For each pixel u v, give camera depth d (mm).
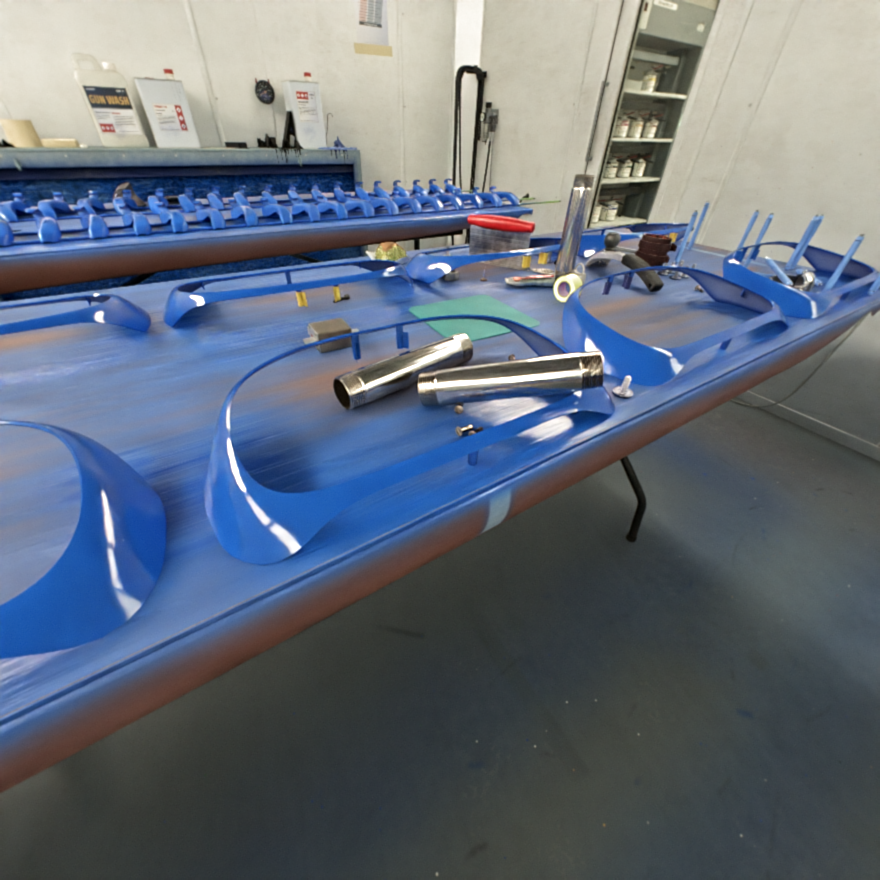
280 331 601
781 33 1423
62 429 315
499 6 2328
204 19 1922
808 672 938
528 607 1051
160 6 1828
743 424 1750
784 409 1782
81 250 969
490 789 758
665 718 857
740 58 1535
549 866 680
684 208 1863
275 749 799
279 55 2135
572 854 692
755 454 1585
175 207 1463
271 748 800
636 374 498
